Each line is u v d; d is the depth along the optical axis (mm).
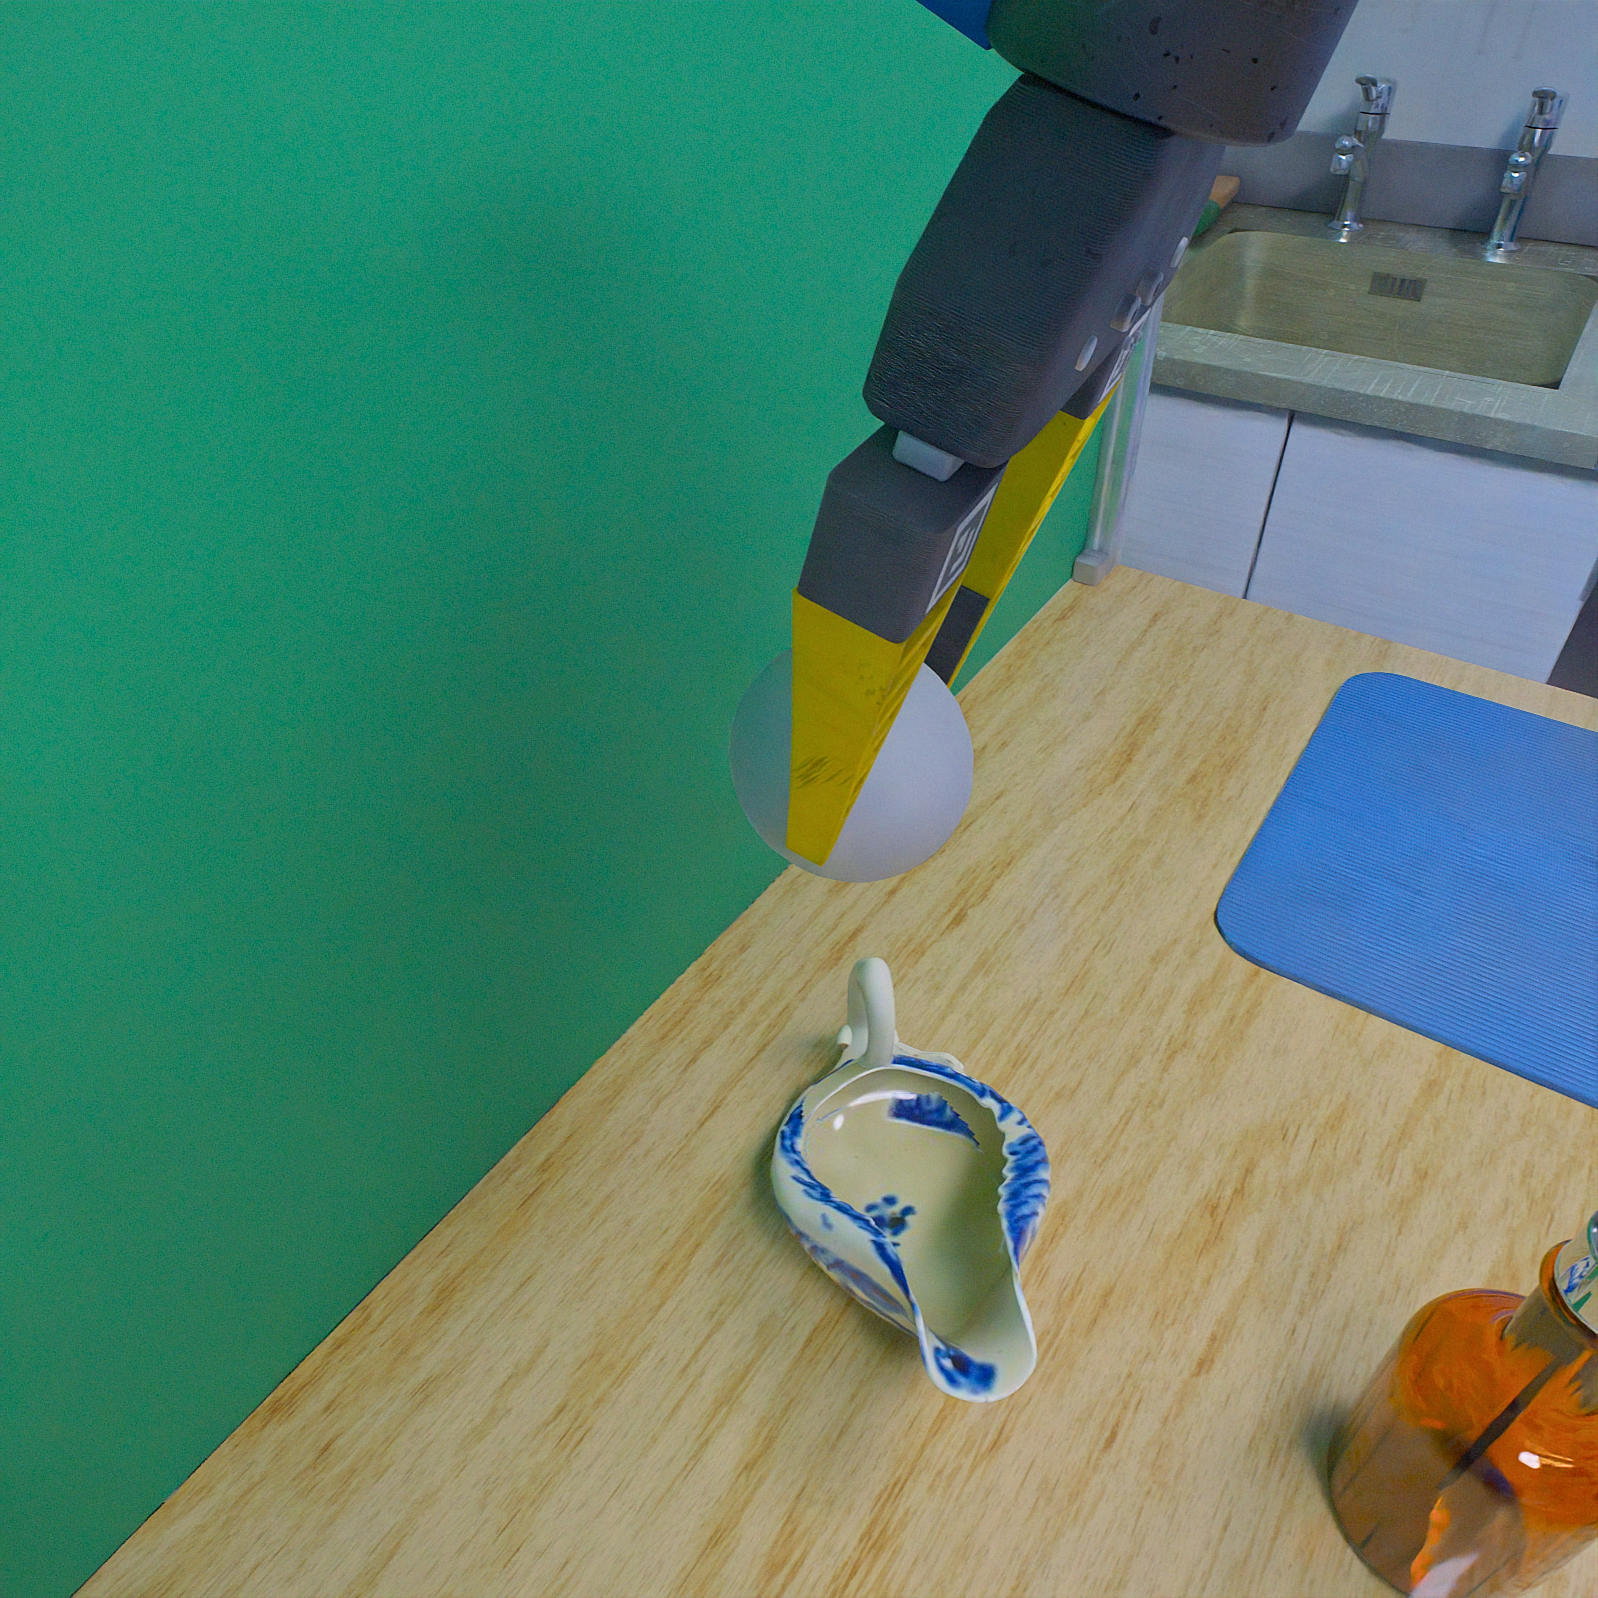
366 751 335
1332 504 1151
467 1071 430
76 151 222
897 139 446
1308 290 1460
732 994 533
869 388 178
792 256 418
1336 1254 432
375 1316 422
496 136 298
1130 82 166
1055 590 790
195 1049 322
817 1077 497
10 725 250
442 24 275
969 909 570
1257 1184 454
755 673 500
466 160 293
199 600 276
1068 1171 460
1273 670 720
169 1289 346
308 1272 396
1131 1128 475
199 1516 374
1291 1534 363
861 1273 363
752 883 569
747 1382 402
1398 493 1111
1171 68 164
